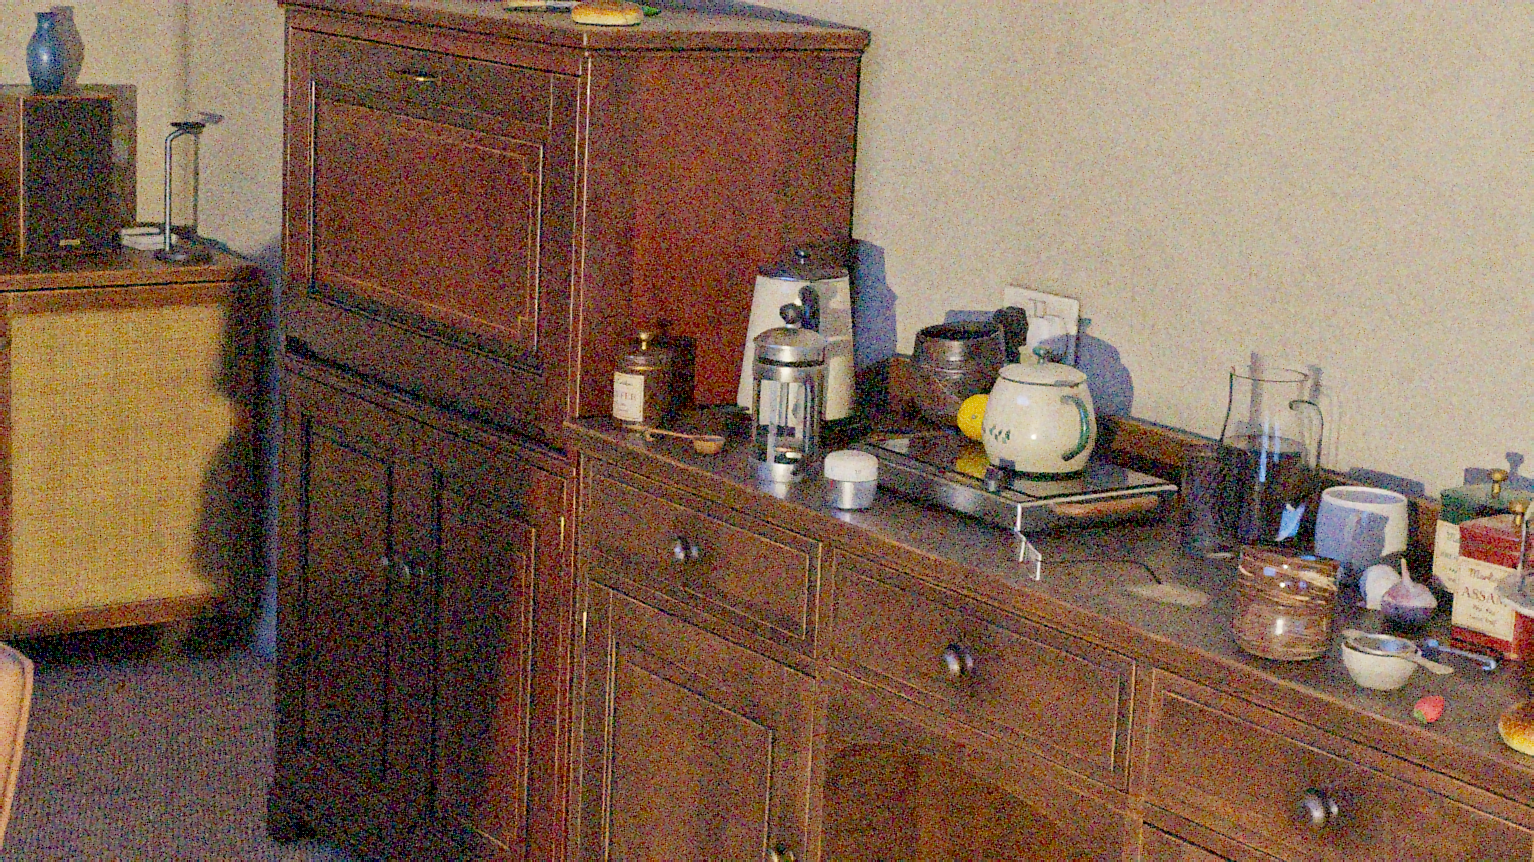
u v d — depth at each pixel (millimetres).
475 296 4042
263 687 5561
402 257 4216
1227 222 3442
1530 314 3072
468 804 4173
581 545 3807
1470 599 2839
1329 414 3326
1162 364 3554
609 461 3713
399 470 4268
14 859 4573
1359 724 2633
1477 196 3120
